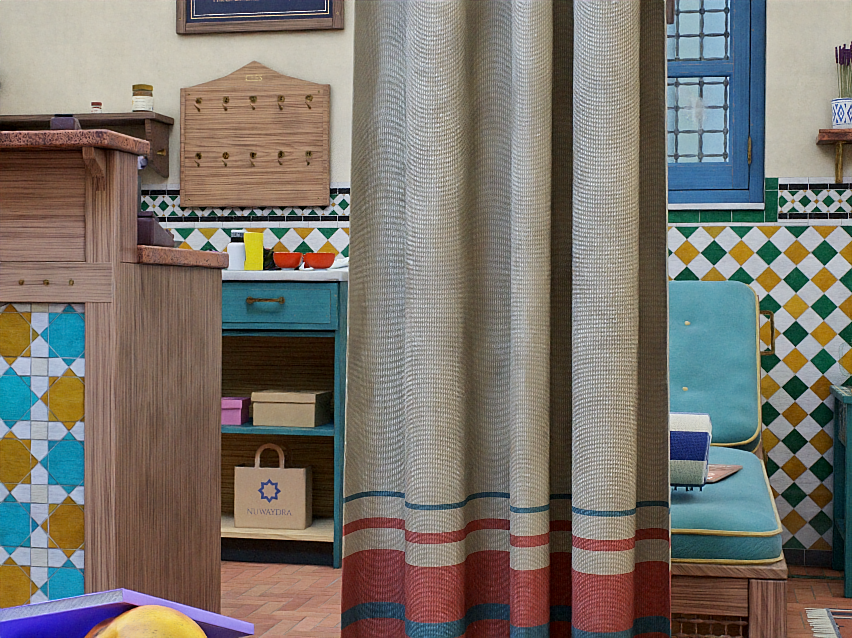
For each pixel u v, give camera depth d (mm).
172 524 2814
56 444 2571
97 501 2546
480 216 2427
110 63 4732
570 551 2424
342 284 4210
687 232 4354
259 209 4633
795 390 4296
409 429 2313
